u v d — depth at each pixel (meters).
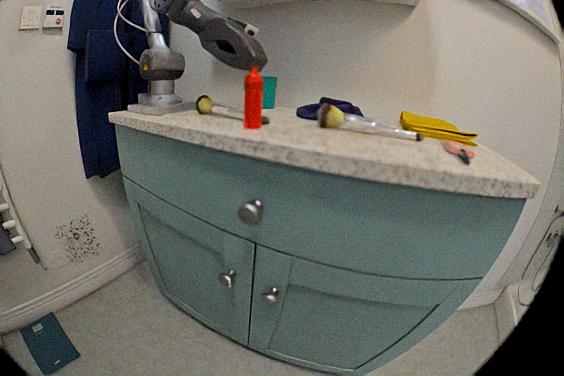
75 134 0.581
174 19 0.393
